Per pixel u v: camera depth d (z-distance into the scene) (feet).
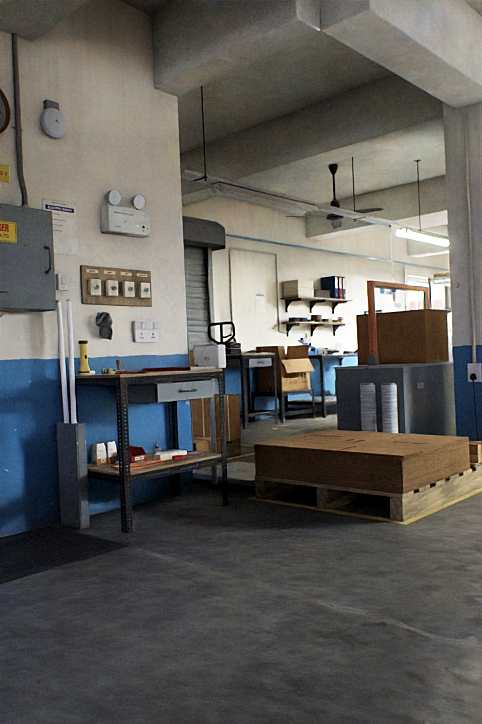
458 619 6.703
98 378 11.025
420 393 15.593
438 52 12.375
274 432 23.804
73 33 11.961
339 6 10.968
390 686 5.420
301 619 6.868
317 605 7.233
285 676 5.662
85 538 10.337
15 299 10.502
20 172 11.004
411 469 10.839
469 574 8.023
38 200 11.341
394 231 37.836
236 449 18.497
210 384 12.113
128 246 12.756
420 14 11.871
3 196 10.866
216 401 17.933
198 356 13.918
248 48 11.751
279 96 17.805
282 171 19.909
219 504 12.438
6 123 10.791
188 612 7.186
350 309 34.201
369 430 14.969
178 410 13.599
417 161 24.340
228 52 11.889
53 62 11.636
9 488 10.802
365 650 6.093
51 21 10.672
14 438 10.892
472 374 14.917
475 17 13.720
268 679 5.622
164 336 13.373
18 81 11.020
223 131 20.370
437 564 8.445
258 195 17.528
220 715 5.086
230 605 7.339
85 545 9.962
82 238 11.982
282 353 29.285
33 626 6.977
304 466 12.010
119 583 8.222
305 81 16.898
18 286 10.547
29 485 11.068
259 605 7.303
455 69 12.996
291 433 23.284
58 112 11.466
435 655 5.936
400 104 16.591
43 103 11.451
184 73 12.706
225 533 10.362
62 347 11.261
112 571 8.707
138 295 12.839
